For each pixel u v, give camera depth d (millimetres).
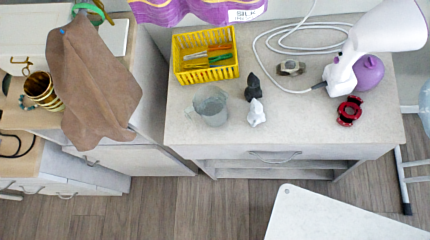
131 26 933
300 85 885
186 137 889
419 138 1614
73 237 1734
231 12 486
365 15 636
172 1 471
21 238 1780
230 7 476
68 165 1239
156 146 1096
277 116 866
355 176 1603
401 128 804
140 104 958
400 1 617
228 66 853
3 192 1742
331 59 895
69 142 1152
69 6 835
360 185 1586
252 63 932
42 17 837
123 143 1116
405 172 1573
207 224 1641
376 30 615
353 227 746
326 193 1598
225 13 484
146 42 1024
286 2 901
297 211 777
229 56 937
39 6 851
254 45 950
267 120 867
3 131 1126
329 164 1281
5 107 910
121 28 921
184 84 940
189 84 943
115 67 852
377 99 837
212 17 490
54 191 1543
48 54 792
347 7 916
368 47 637
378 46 627
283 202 789
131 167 1452
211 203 1672
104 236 1709
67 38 733
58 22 823
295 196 789
